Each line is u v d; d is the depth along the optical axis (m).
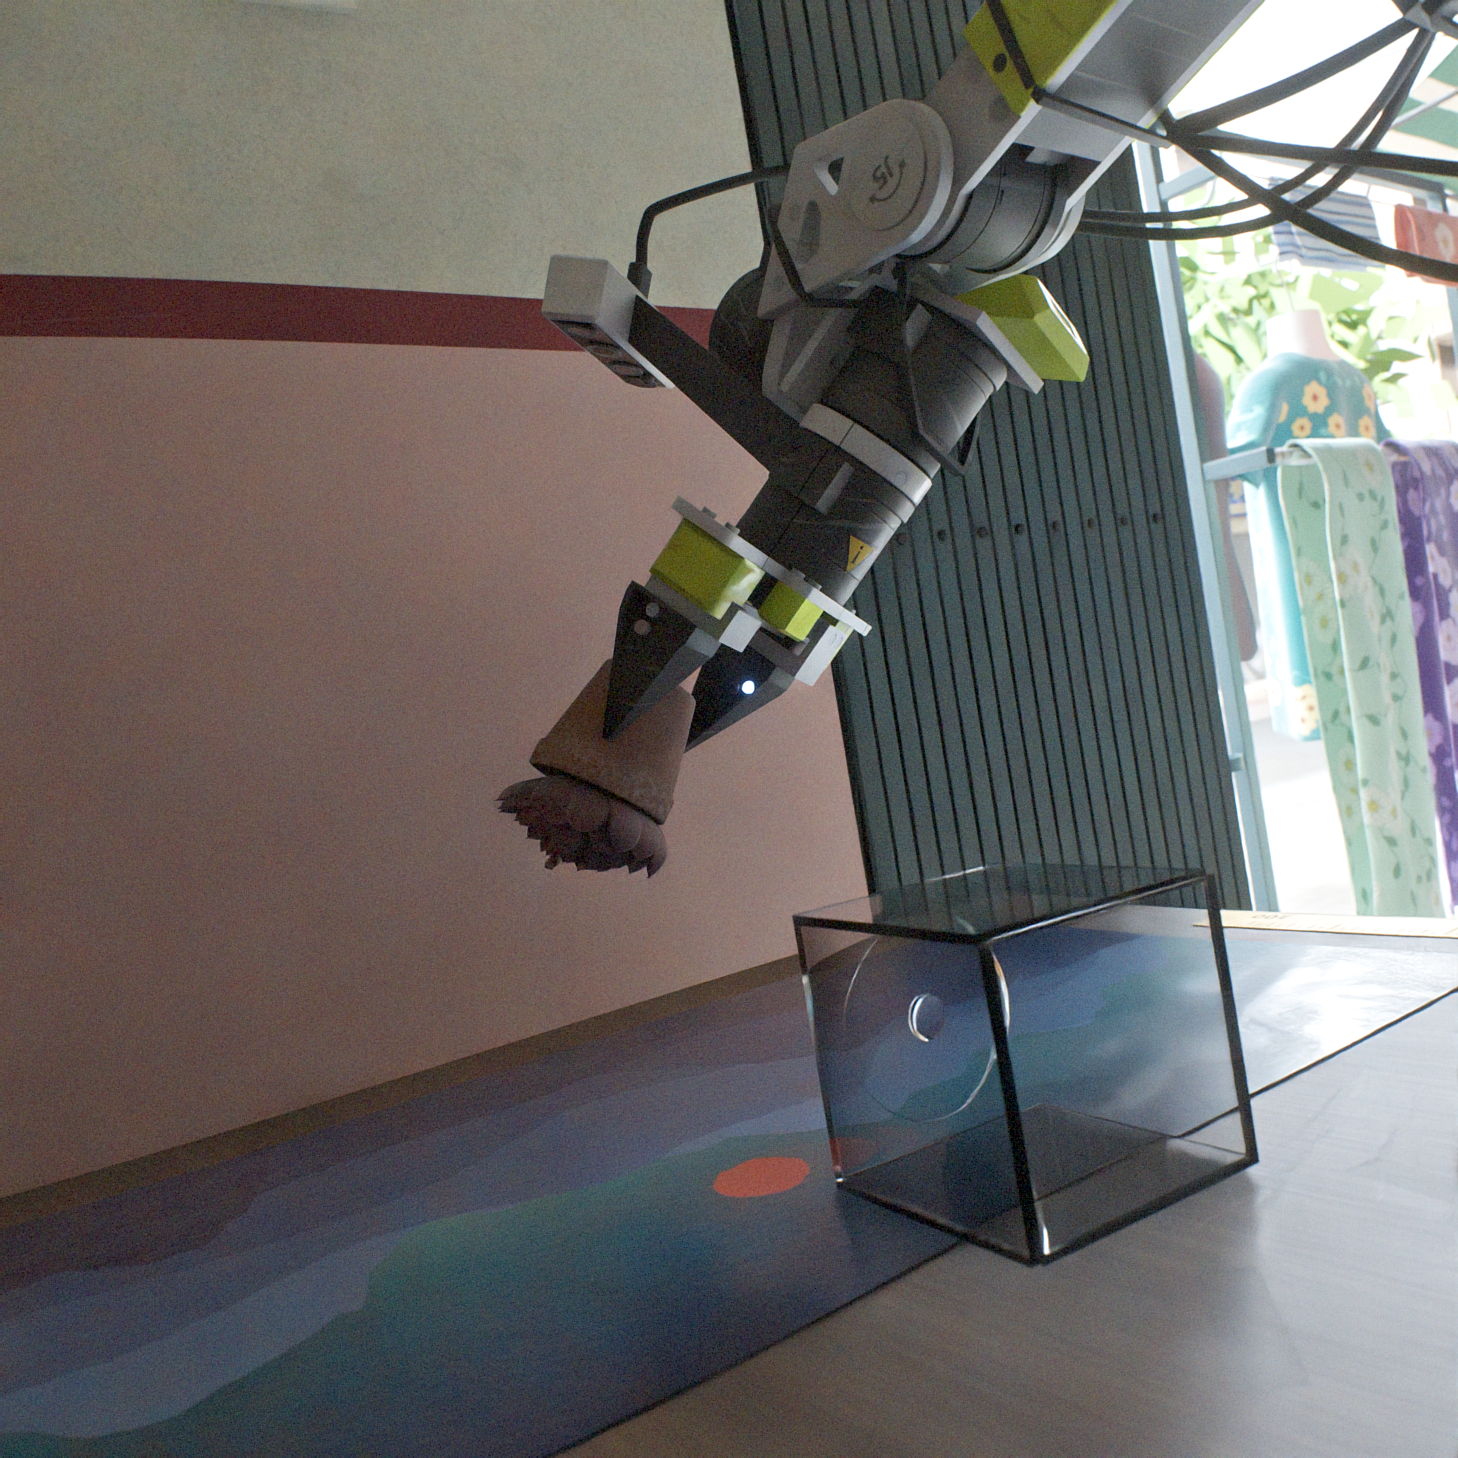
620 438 0.784
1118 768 1.072
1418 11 0.344
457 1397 0.281
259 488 0.662
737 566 0.448
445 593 0.713
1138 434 1.113
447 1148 0.459
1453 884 2.071
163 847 0.624
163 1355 0.323
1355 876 1.905
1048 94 0.414
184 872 0.628
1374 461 1.895
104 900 0.608
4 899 0.585
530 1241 0.362
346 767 0.676
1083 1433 0.232
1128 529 1.097
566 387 0.766
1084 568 1.062
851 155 0.467
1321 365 2.321
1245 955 0.549
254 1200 0.437
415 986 0.688
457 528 0.720
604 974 0.752
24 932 0.588
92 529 0.616
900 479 0.499
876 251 0.464
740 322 0.546
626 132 0.803
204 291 0.653
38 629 0.600
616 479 0.781
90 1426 0.289
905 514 0.512
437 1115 0.503
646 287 0.569
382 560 0.695
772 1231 0.342
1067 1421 0.237
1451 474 2.016
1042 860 1.013
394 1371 0.297
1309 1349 0.246
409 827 0.692
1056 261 1.069
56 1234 0.431
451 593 0.715
